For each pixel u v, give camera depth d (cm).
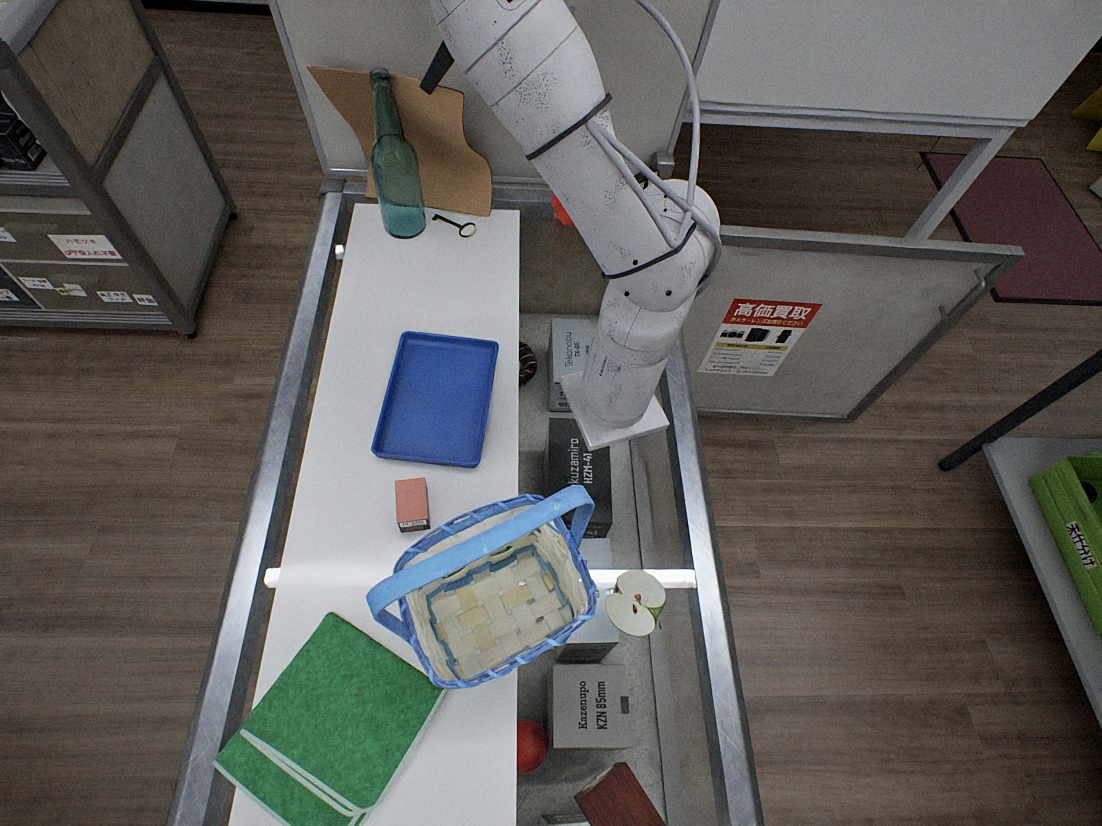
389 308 89.6
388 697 62.8
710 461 185.3
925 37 140.1
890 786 144.2
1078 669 143.6
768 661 156.8
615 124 94.7
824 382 166.4
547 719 90.8
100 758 136.0
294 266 213.0
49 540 159.5
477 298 91.7
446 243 97.0
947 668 159.0
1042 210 256.4
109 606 152.4
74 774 134.2
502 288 93.1
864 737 149.2
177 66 266.5
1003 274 128.0
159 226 173.9
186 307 189.6
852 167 263.4
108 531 161.8
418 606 63.1
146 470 171.2
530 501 63.8
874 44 141.3
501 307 91.2
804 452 189.2
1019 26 138.4
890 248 122.3
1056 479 157.8
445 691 63.2
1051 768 148.5
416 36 81.9
